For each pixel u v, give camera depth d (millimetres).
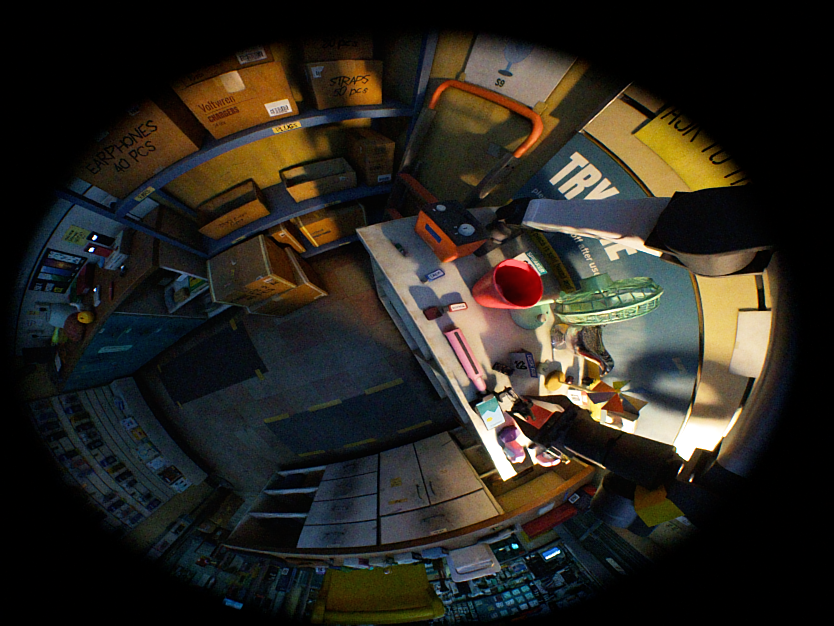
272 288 677
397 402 1164
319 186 512
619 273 195
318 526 395
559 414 148
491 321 322
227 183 398
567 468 495
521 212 192
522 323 315
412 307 307
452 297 314
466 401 319
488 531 285
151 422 728
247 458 1020
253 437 1040
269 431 1061
